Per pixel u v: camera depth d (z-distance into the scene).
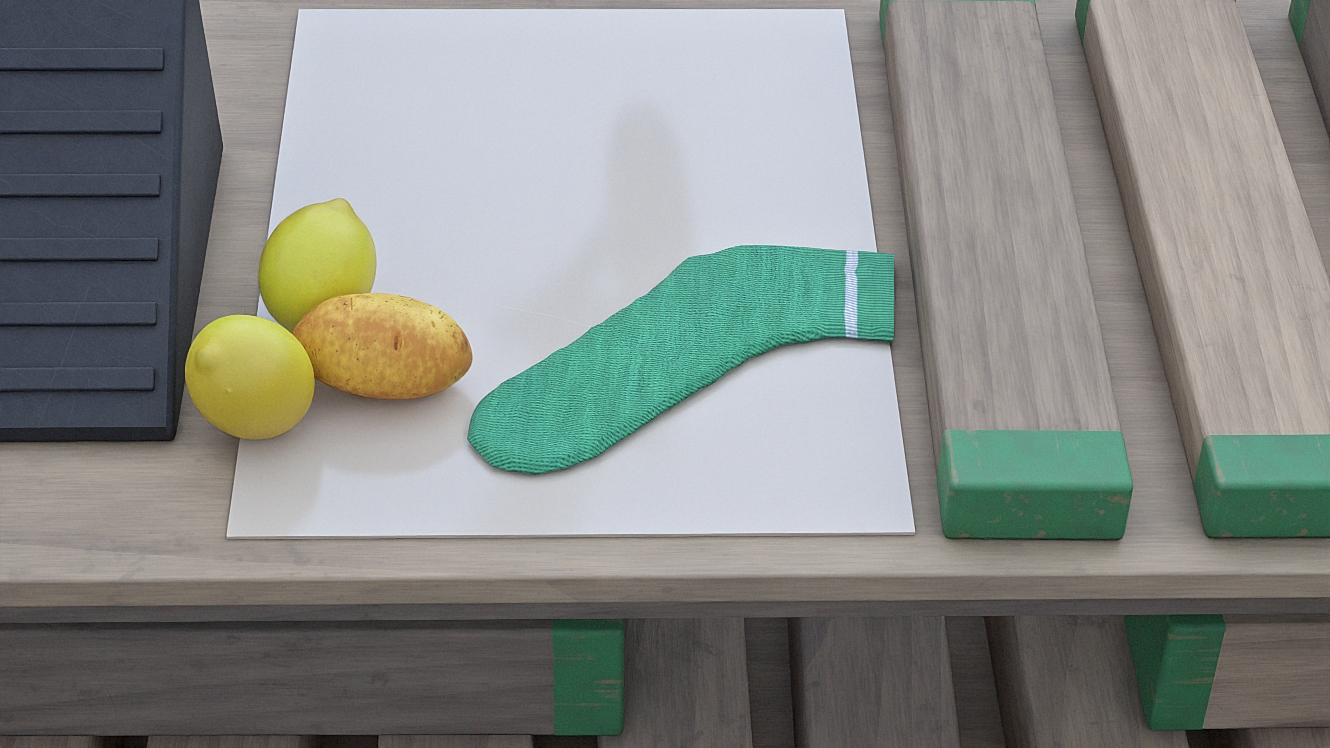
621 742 1.518
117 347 1.332
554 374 1.362
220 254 1.446
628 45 1.599
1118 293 1.435
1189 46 1.546
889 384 1.373
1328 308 1.369
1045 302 1.369
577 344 1.379
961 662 1.688
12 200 1.345
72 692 1.487
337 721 1.507
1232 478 1.272
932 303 1.367
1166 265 1.394
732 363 1.374
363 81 1.566
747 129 1.537
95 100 1.357
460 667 1.478
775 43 1.603
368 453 1.327
